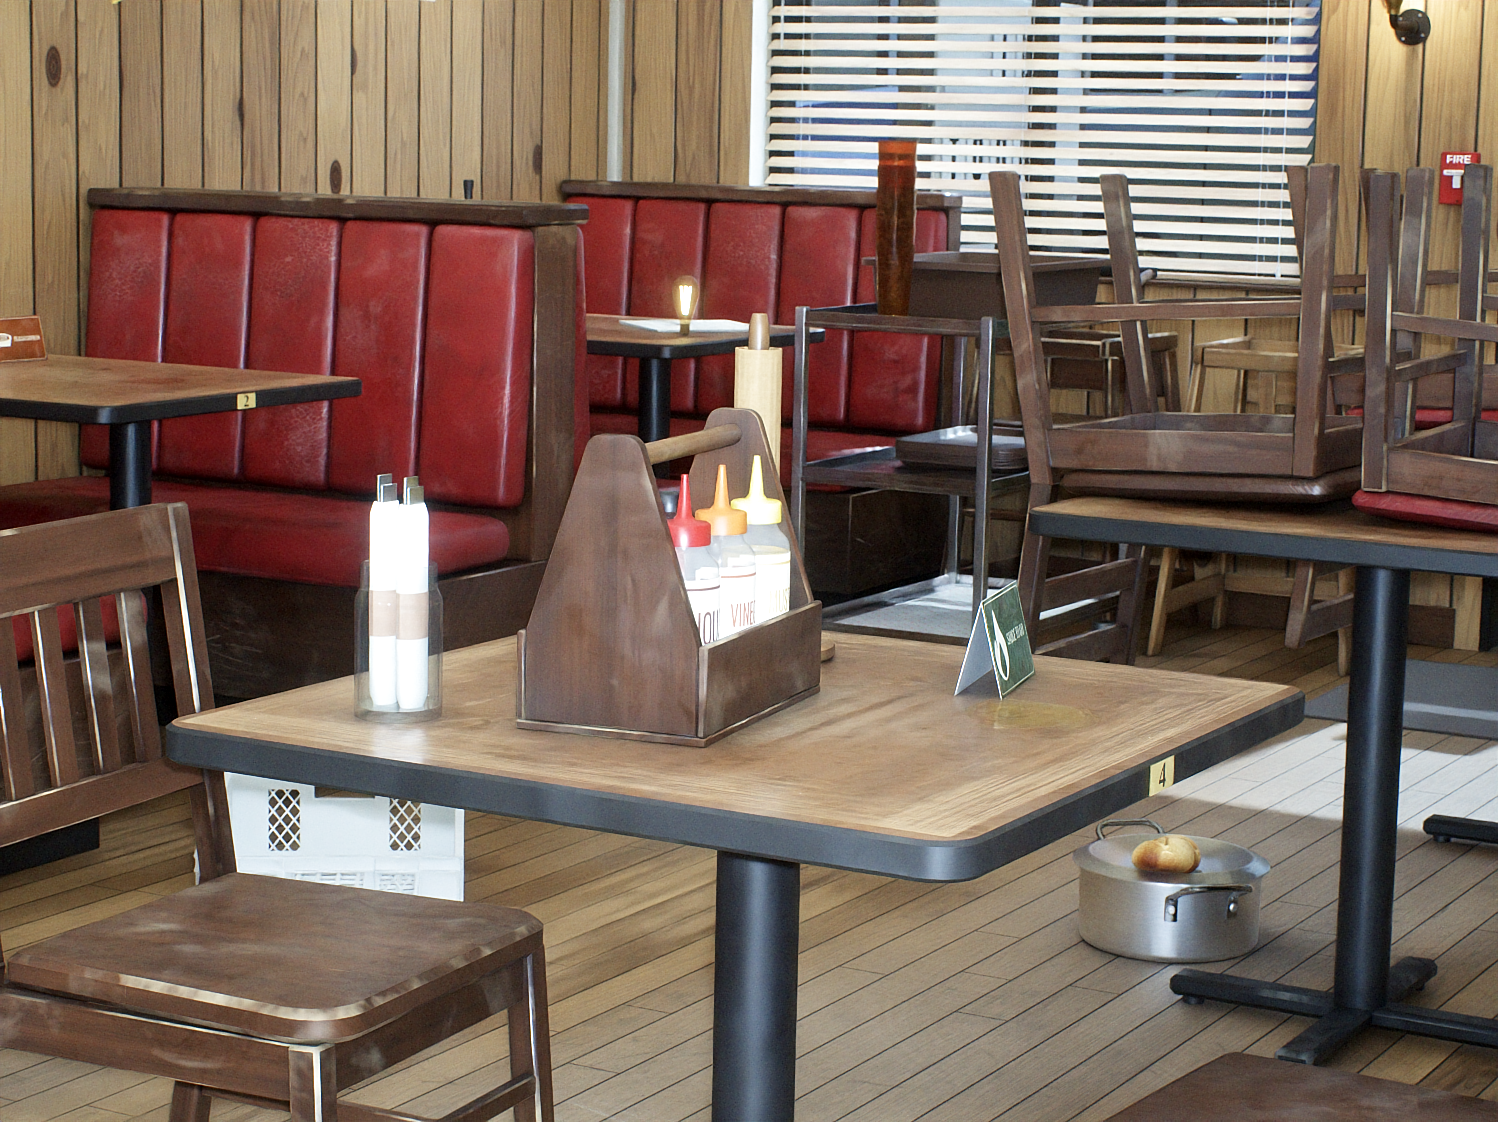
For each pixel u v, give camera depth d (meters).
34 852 5.078
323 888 3.233
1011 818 2.297
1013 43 7.951
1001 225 4.249
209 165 7.036
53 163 6.589
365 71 7.513
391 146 7.633
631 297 8.198
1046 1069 4.121
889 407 7.818
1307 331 4.038
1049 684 2.840
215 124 7.041
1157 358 7.641
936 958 4.650
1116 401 7.361
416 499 2.596
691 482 2.784
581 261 6.318
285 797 5.628
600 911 4.880
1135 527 4.002
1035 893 5.050
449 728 2.583
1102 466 4.218
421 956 2.983
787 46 8.254
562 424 6.300
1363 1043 4.268
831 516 7.482
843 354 7.883
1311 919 4.923
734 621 2.626
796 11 8.235
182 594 3.277
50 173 6.583
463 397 6.193
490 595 6.127
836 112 8.218
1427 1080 4.109
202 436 6.529
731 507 2.711
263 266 6.435
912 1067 4.118
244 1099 3.333
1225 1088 2.610
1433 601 7.504
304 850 5.169
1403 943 4.791
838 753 2.516
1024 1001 4.435
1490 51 7.278
